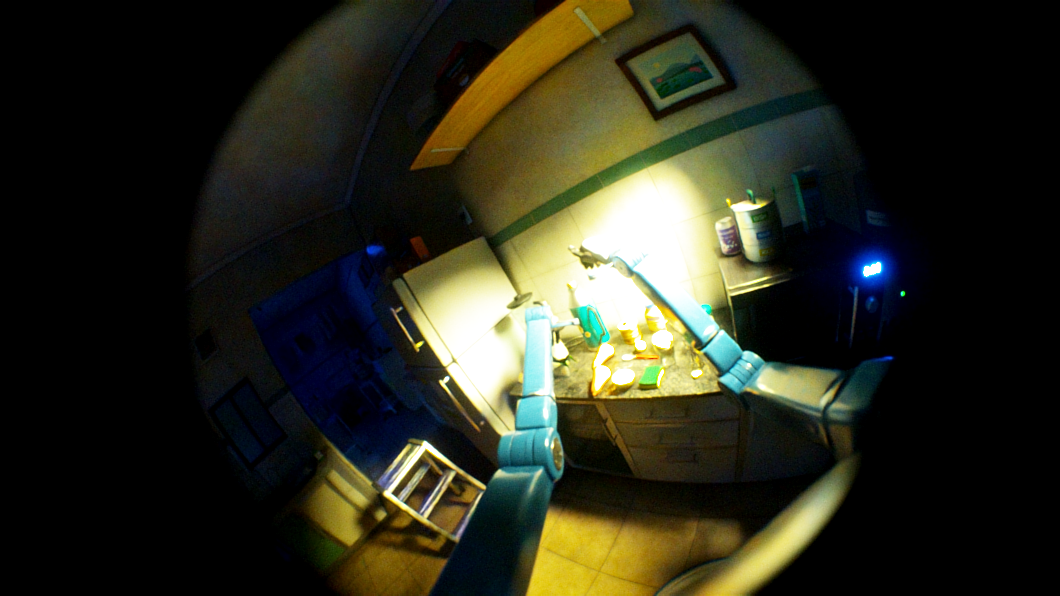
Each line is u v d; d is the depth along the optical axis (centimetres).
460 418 135.3
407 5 53.1
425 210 157.8
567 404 144.3
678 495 88.8
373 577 77.1
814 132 33.9
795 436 45.8
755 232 45.9
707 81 48.4
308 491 99.0
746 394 34.2
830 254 30.4
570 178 98.0
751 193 43.6
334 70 68.0
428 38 82.2
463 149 115.3
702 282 88.9
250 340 125.6
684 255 88.4
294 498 86.2
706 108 55.4
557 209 108.6
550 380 56.5
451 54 64.8
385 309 112.1
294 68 44.5
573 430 121.9
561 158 95.0
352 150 155.3
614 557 73.0
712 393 56.9
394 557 99.0
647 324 110.1
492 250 142.7
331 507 108.5
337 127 116.7
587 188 96.3
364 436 341.6
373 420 397.9
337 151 141.5
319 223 200.8
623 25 49.4
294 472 121.4
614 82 66.5
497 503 26.7
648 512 89.1
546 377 56.4
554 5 37.3
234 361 106.3
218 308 98.5
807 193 36.4
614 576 62.7
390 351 344.9
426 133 89.5
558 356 116.1
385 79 104.5
